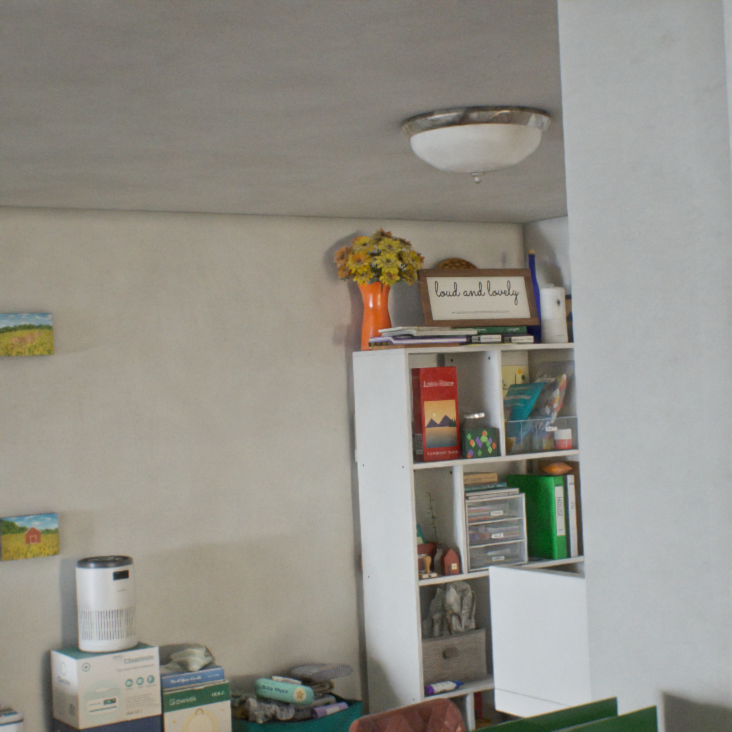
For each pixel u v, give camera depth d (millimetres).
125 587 4134
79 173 3613
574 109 1010
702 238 915
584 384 1010
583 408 1012
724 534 908
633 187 964
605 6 981
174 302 4487
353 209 4640
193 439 4508
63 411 4260
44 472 4219
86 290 4317
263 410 4659
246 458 4616
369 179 3963
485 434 4758
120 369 4372
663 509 951
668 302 941
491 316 4930
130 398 4388
